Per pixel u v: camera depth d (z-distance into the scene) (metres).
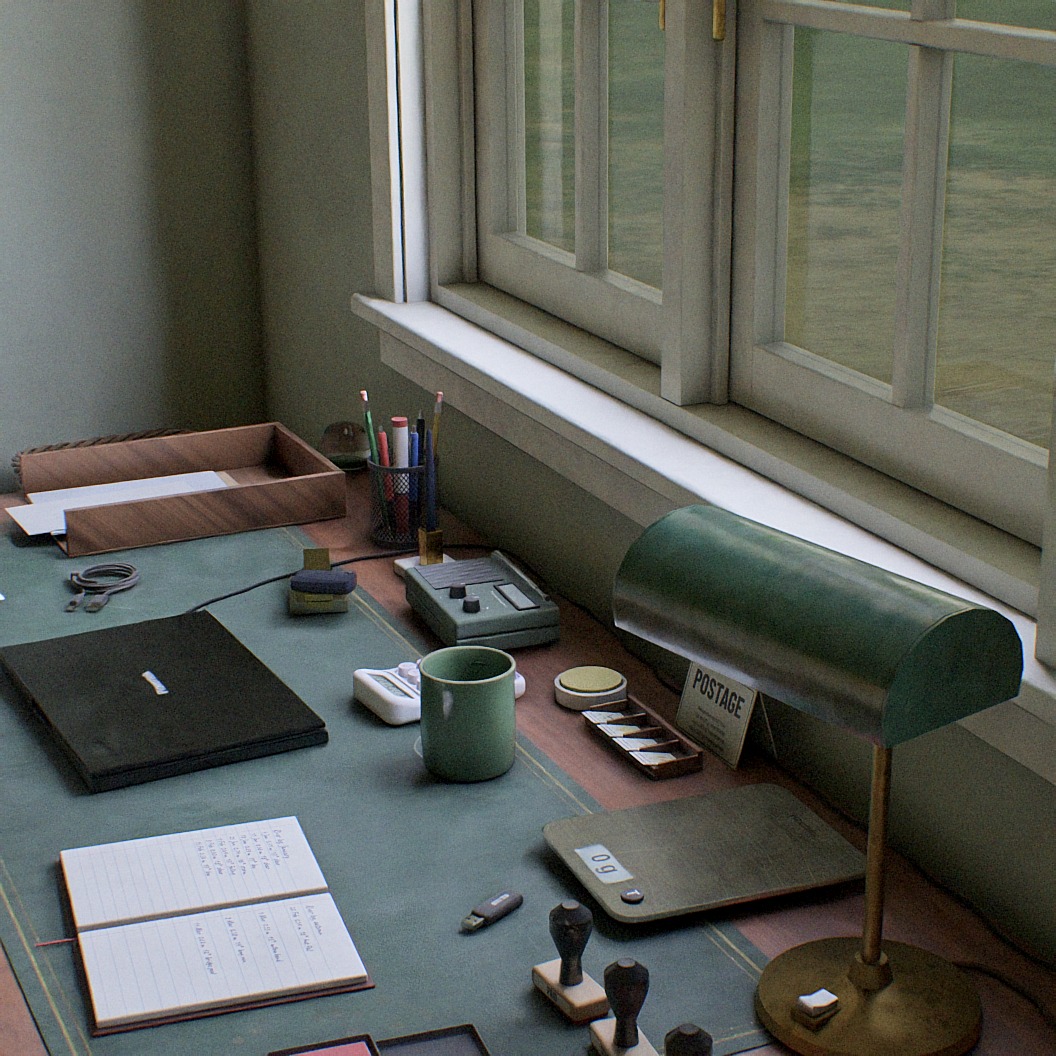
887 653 1.198
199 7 3.015
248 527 2.442
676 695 1.985
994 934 1.562
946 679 1.218
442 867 1.666
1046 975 1.507
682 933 1.565
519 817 1.746
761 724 1.844
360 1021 1.457
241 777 1.825
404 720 1.916
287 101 2.924
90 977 1.498
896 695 1.193
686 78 1.948
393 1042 1.421
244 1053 1.421
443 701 1.785
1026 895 1.584
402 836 1.717
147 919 1.579
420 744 1.885
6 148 2.961
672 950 1.542
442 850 1.693
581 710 1.949
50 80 2.959
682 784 1.805
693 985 1.496
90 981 1.493
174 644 2.060
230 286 3.155
